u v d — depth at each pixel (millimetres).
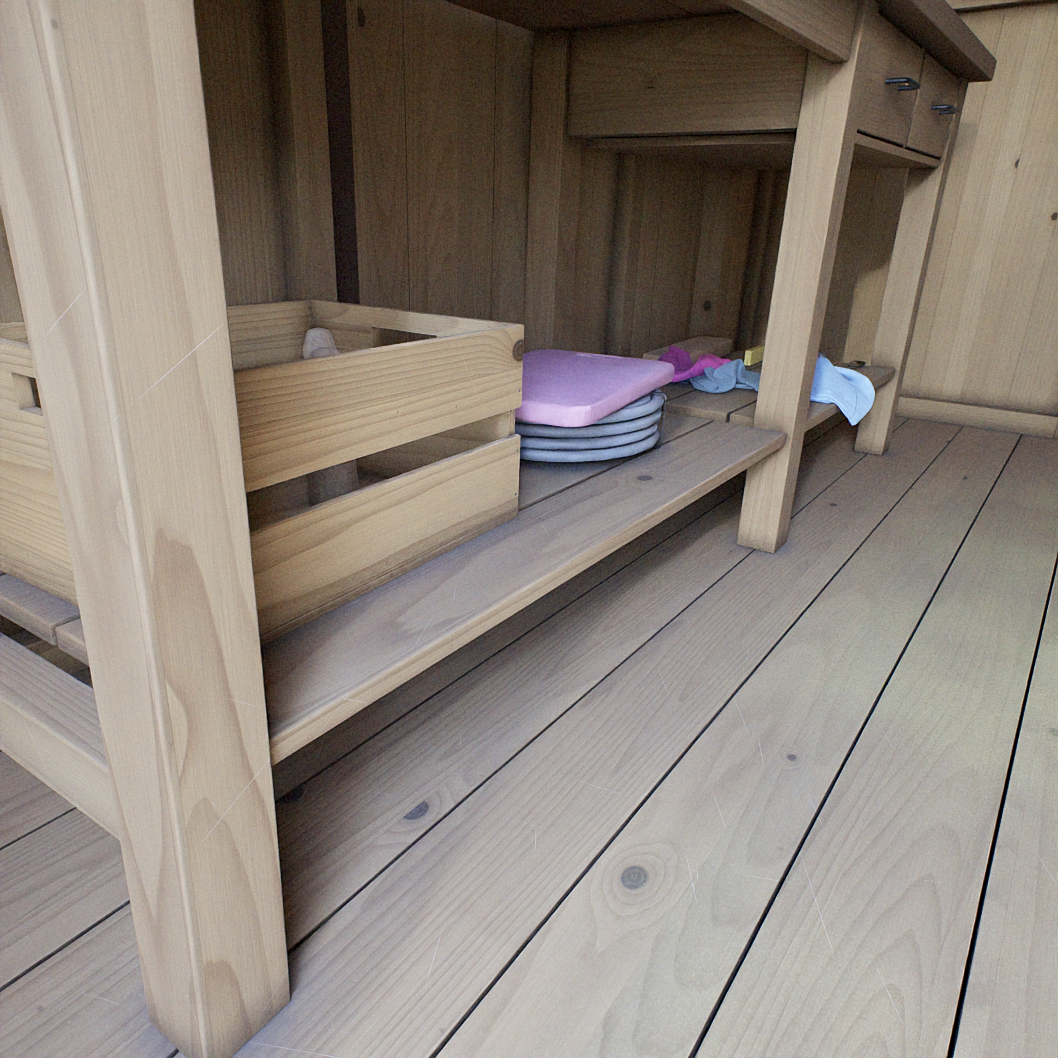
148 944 548
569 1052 575
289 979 597
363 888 709
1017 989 639
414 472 764
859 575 1358
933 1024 608
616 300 1927
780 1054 580
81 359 388
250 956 555
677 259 2191
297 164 1093
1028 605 1273
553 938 662
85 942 649
